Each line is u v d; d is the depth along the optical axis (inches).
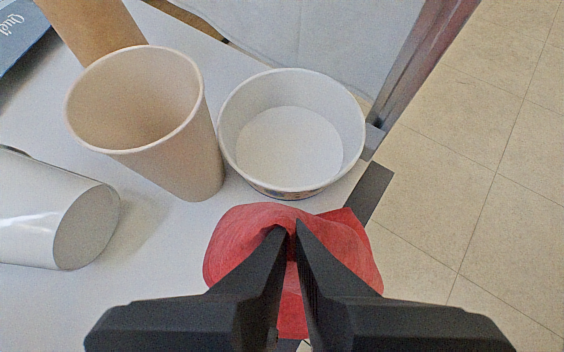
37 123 12.23
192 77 7.36
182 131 6.16
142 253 9.76
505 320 40.27
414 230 46.13
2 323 8.77
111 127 7.73
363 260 7.30
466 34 68.05
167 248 9.85
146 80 7.90
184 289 9.25
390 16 9.29
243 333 2.14
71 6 8.40
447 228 46.31
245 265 3.27
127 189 10.85
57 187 7.68
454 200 48.56
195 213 10.43
